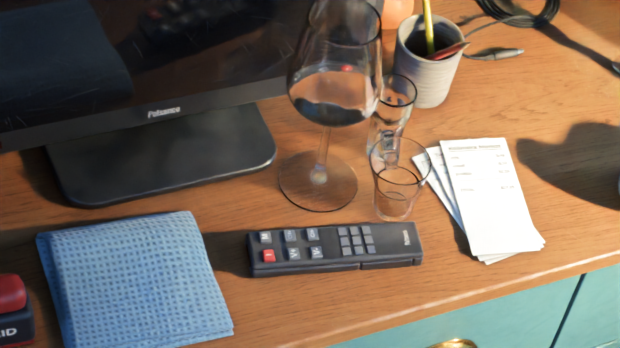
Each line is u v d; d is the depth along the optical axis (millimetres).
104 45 1285
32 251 1347
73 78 1301
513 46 1627
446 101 1560
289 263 1374
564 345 1645
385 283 1409
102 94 1335
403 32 1511
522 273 1451
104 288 1330
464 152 1515
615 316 1642
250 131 1465
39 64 1269
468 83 1581
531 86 1598
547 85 1604
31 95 1296
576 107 1595
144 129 1438
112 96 1343
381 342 1445
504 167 1515
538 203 1506
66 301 1315
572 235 1492
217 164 1433
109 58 1301
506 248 1456
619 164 1560
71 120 1346
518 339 1579
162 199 1410
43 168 1402
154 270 1345
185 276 1350
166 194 1415
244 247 1399
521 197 1497
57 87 1302
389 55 1580
